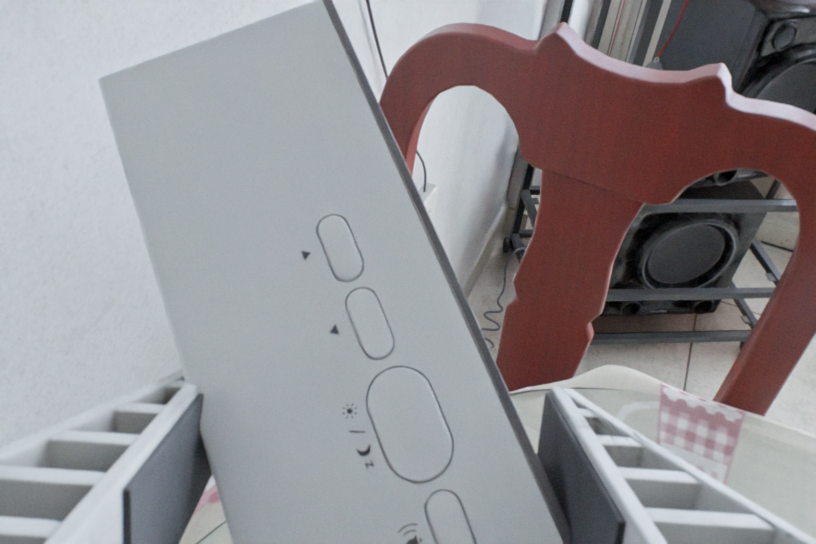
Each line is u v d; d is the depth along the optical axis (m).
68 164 0.375
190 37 0.437
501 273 1.831
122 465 0.088
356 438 0.114
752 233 1.490
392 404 0.115
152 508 0.094
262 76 0.138
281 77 0.137
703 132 0.517
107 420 0.105
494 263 1.859
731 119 0.505
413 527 0.109
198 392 0.117
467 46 0.561
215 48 0.140
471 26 0.568
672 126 0.524
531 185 1.832
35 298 0.384
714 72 0.502
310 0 0.561
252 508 0.111
